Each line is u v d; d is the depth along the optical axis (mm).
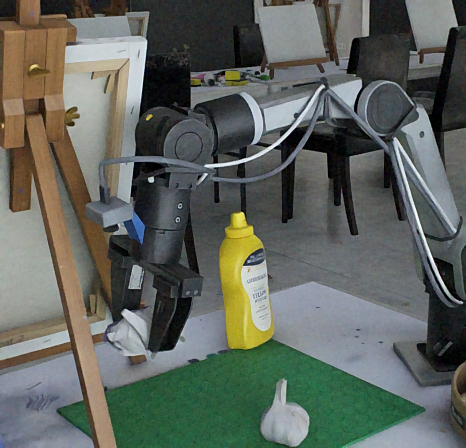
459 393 1092
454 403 1026
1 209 1040
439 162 1114
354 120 1042
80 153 1066
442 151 5092
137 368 1252
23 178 1001
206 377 1209
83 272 1161
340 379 1192
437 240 1155
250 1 7061
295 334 1356
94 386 939
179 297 960
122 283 1006
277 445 1029
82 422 1095
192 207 5156
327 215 4909
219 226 4750
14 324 1137
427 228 1163
